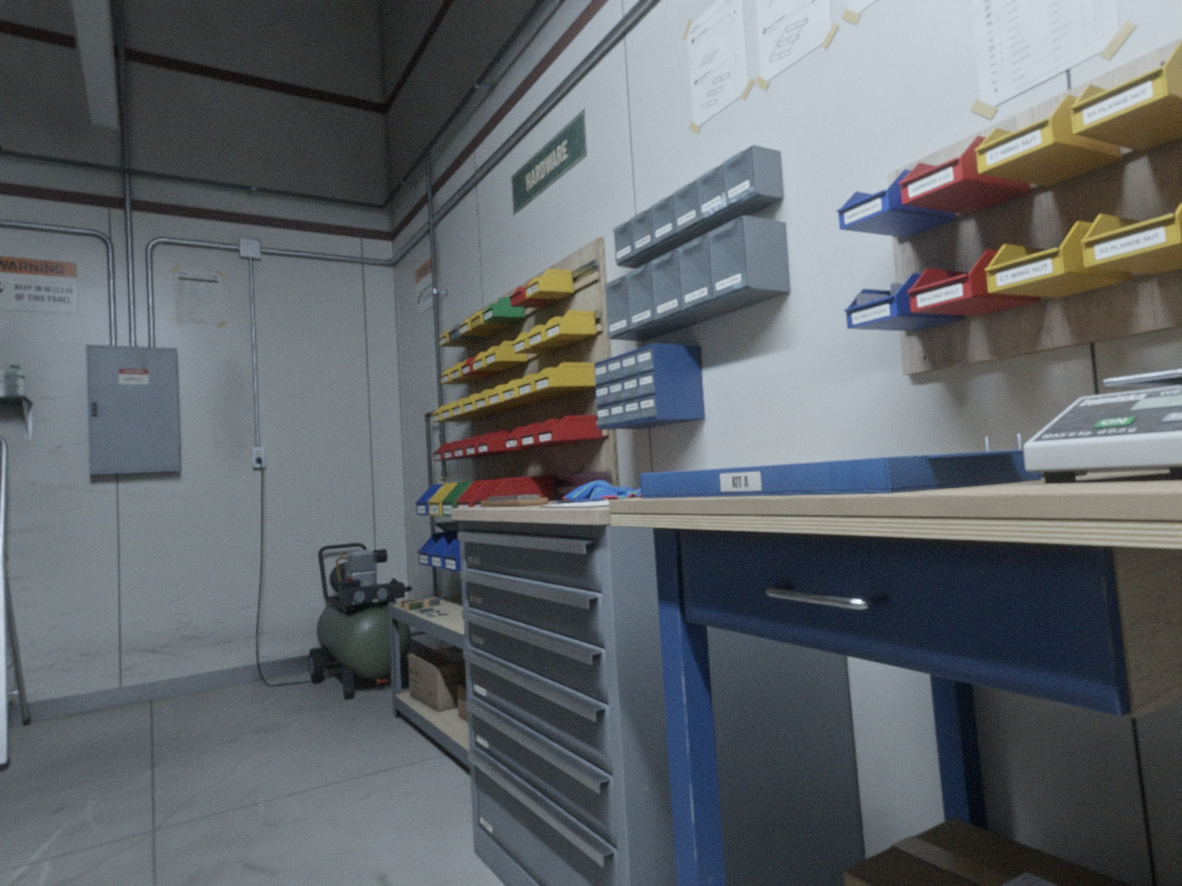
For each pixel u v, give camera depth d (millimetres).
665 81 2147
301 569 4121
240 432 4024
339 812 2253
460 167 3536
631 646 1355
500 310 2851
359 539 4288
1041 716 1284
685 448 2101
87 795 2546
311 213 4309
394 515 4397
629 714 1341
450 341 3289
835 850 1561
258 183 4181
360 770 2580
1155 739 1143
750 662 1491
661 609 1082
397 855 1964
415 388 4210
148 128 3937
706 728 1055
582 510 1386
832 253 1640
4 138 3636
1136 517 523
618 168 2366
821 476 811
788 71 1742
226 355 4021
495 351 2938
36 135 3699
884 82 1521
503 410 3020
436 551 3115
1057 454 735
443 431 3661
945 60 1408
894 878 1041
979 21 1350
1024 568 634
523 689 1677
